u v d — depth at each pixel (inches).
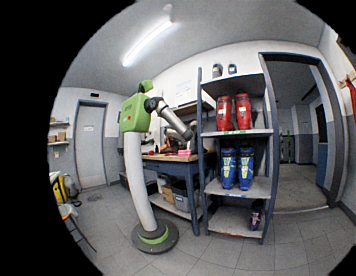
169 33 26.53
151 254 17.38
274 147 22.46
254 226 27.54
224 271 14.92
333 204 23.89
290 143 148.36
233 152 31.48
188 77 51.54
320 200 35.86
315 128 103.60
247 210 40.79
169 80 57.67
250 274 12.37
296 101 112.09
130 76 51.82
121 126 23.47
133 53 29.54
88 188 40.70
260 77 24.06
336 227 11.77
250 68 38.40
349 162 20.11
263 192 25.71
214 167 48.36
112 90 56.97
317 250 9.44
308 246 13.82
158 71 58.97
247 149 29.49
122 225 25.83
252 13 14.31
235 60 40.55
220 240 28.89
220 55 43.18
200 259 19.79
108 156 65.17
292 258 12.74
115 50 18.94
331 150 37.90
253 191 27.23
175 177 58.43
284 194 57.02
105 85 44.11
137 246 17.54
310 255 9.54
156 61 47.13
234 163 31.63
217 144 45.14
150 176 60.35
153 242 21.62
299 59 28.92
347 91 13.32
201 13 16.54
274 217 37.50
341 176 23.01
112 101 63.23
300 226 25.62
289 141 141.77
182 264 16.77
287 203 45.98
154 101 23.53
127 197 52.67
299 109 119.86
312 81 56.41
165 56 44.93
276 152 22.33
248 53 37.43
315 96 81.33
